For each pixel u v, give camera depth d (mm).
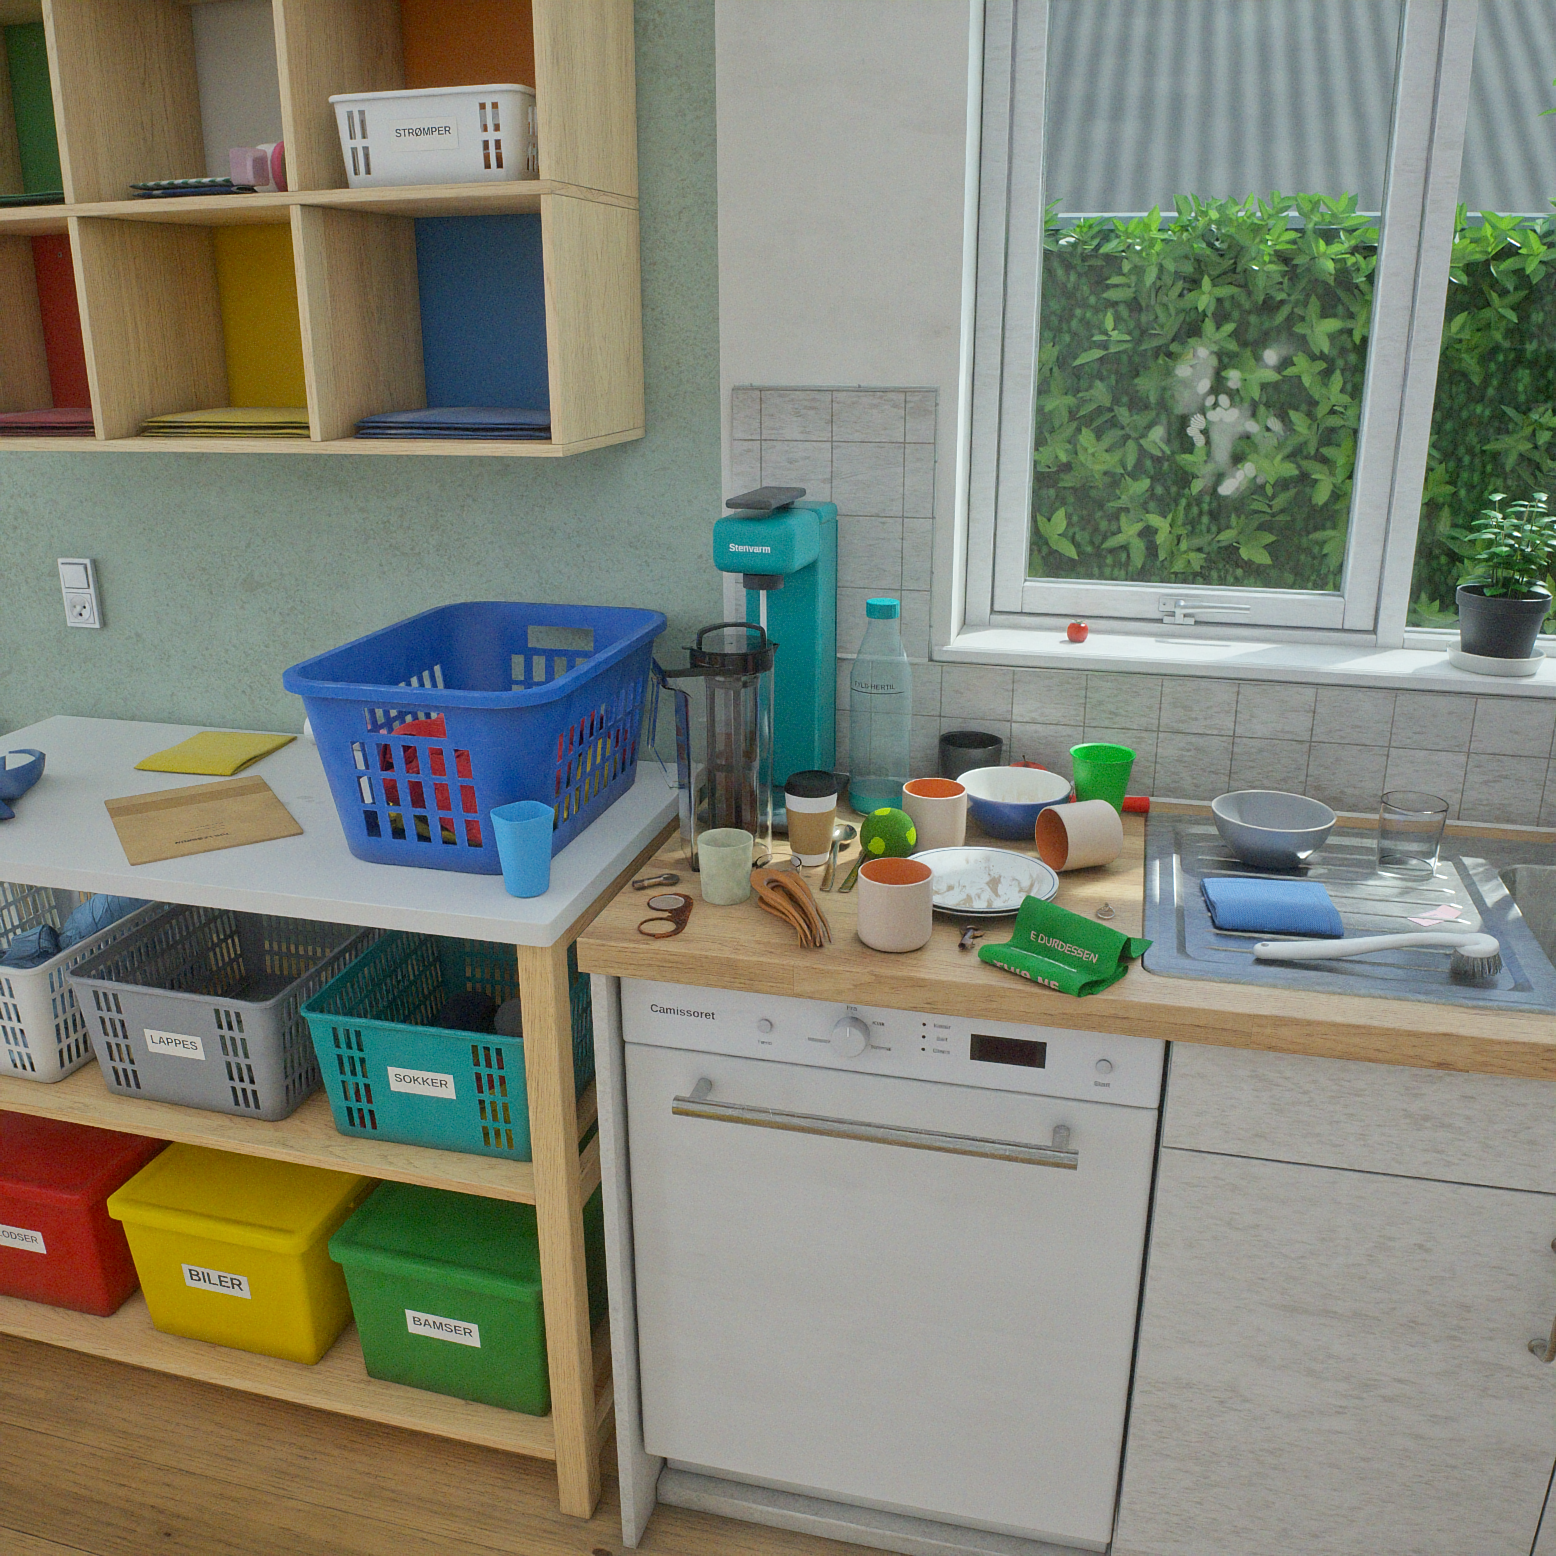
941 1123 1510
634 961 1490
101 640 2299
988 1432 1623
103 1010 1841
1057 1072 1451
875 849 1668
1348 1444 1493
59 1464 1917
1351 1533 1527
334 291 1755
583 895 1635
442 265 1939
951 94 1716
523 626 2036
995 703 1932
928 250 1781
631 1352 1716
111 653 2302
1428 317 1779
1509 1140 1342
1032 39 1812
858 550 1916
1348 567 1926
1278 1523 1548
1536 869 1675
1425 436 1823
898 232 1783
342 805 1686
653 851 1931
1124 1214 1487
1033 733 1932
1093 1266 1517
